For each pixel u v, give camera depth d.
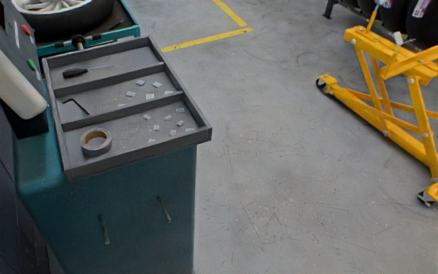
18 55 0.658
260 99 2.261
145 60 1.041
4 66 0.588
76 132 0.841
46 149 0.824
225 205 1.720
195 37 2.844
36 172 0.776
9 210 1.198
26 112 0.661
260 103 2.234
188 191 0.963
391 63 1.529
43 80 1.019
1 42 0.603
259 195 1.750
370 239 1.554
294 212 1.673
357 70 2.419
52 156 0.807
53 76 1.009
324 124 2.070
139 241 1.061
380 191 1.725
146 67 0.967
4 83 0.606
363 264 1.478
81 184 0.793
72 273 1.056
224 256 1.540
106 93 0.941
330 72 2.418
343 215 1.646
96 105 0.908
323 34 2.768
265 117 2.141
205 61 2.599
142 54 1.064
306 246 1.551
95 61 1.052
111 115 0.854
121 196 0.875
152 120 0.855
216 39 2.804
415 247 1.517
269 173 1.842
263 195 1.749
